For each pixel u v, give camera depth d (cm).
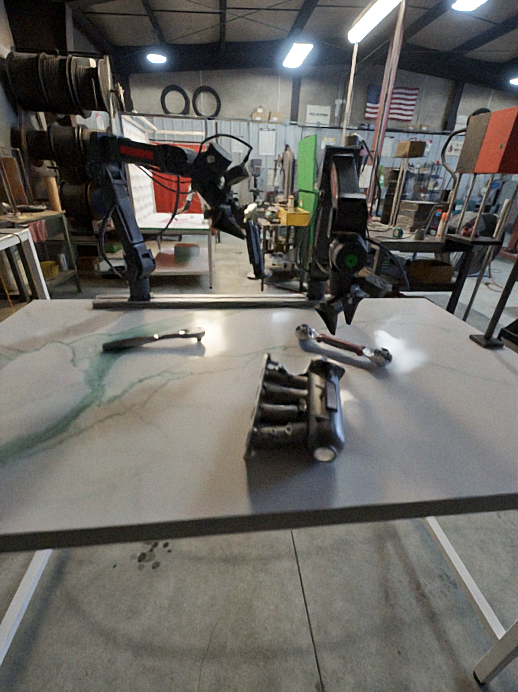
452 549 105.4
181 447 50.2
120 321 91.5
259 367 72.1
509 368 75.6
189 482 44.5
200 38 664.6
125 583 112.2
